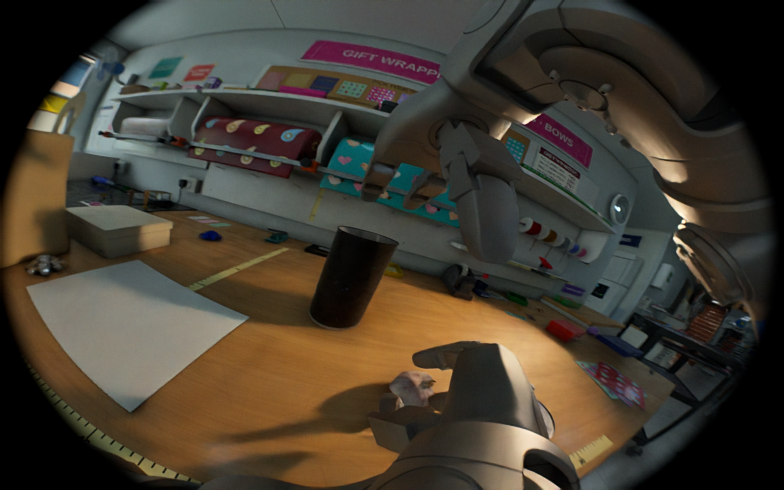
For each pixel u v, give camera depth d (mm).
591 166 712
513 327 453
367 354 232
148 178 576
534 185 564
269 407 109
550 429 98
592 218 587
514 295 839
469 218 59
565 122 638
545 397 182
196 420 65
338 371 186
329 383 163
